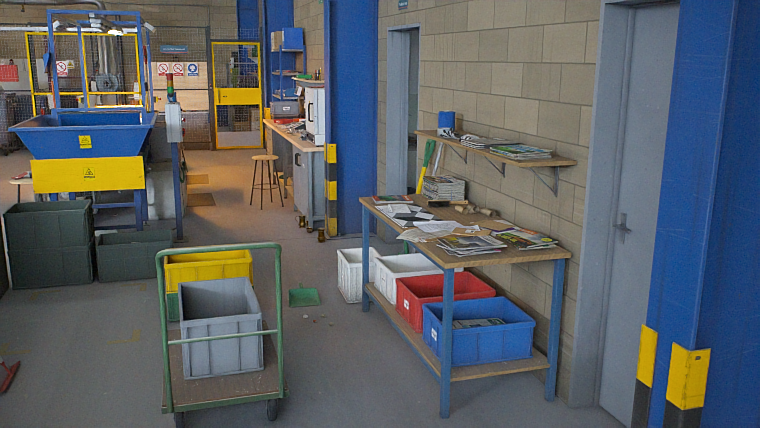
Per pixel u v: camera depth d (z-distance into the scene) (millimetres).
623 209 3214
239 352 3310
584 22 3157
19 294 5076
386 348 4185
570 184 3355
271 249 6325
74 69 17347
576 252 3339
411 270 4738
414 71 6639
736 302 2061
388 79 6177
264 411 3427
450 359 3302
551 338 3469
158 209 7397
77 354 4062
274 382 3248
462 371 3417
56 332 4383
